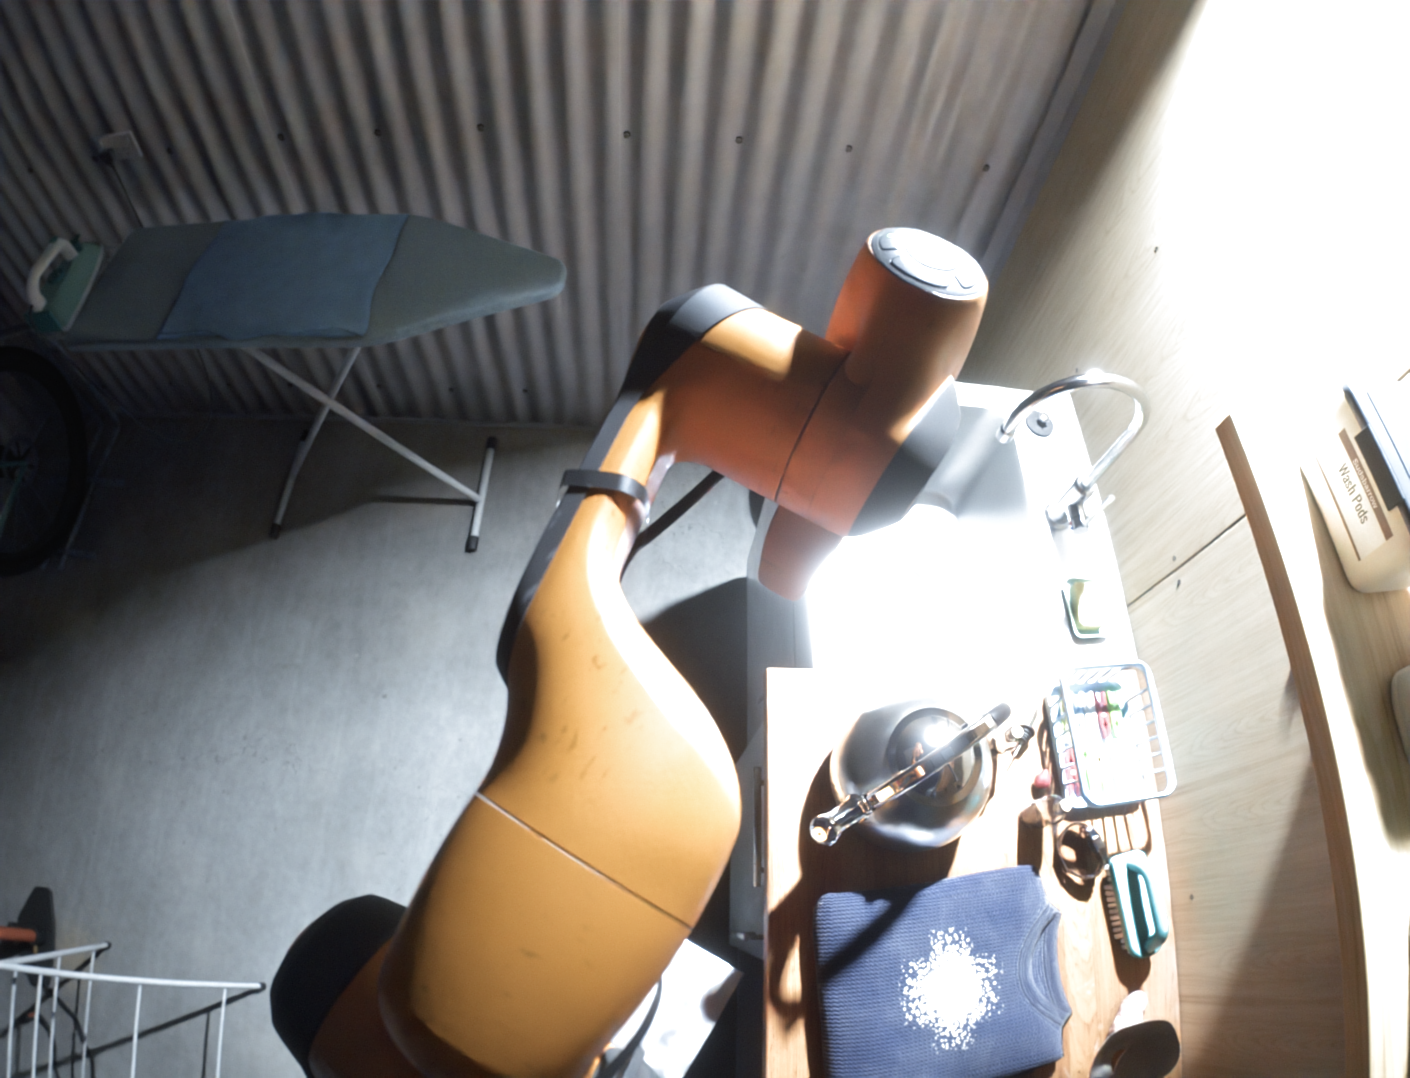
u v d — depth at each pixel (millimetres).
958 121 1336
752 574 1881
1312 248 701
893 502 381
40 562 1846
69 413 1959
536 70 1276
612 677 298
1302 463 564
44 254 1238
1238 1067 665
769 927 863
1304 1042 576
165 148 1360
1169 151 972
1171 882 897
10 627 1822
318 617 1945
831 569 1148
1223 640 866
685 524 2165
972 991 780
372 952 308
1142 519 1077
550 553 339
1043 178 1396
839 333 432
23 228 1491
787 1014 810
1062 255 1338
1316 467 546
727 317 394
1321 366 702
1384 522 465
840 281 1752
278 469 2165
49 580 1912
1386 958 360
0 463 1622
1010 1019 780
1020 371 1531
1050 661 1093
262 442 2210
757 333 390
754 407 382
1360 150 601
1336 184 647
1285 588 516
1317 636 487
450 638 1949
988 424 1364
